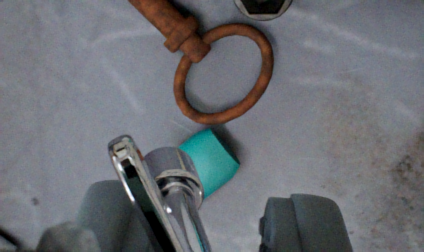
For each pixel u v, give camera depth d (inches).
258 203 18.20
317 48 17.40
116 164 3.14
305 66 17.50
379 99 17.58
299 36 17.37
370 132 17.74
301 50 17.43
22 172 18.31
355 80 17.51
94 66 17.72
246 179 18.10
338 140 17.81
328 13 17.24
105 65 17.70
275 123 17.80
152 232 3.21
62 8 17.48
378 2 17.14
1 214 18.55
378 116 17.66
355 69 17.46
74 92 17.86
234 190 18.17
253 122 17.81
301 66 17.50
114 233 3.72
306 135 17.82
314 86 17.58
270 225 4.08
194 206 4.64
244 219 18.30
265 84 16.98
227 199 18.22
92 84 17.80
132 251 3.62
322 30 17.32
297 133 17.82
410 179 17.92
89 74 17.76
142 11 16.78
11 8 17.53
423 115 17.60
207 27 17.42
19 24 17.60
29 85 17.87
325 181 18.02
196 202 4.90
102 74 17.74
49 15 17.52
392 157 17.84
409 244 18.24
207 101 17.76
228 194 18.19
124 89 17.79
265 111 17.75
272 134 17.85
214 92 17.71
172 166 4.82
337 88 17.57
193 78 17.67
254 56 17.50
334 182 18.02
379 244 18.28
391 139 17.75
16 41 17.68
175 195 4.68
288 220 4.03
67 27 17.56
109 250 3.58
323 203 4.21
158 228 3.21
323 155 17.90
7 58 17.77
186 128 17.91
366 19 17.22
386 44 17.32
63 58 17.71
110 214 3.88
